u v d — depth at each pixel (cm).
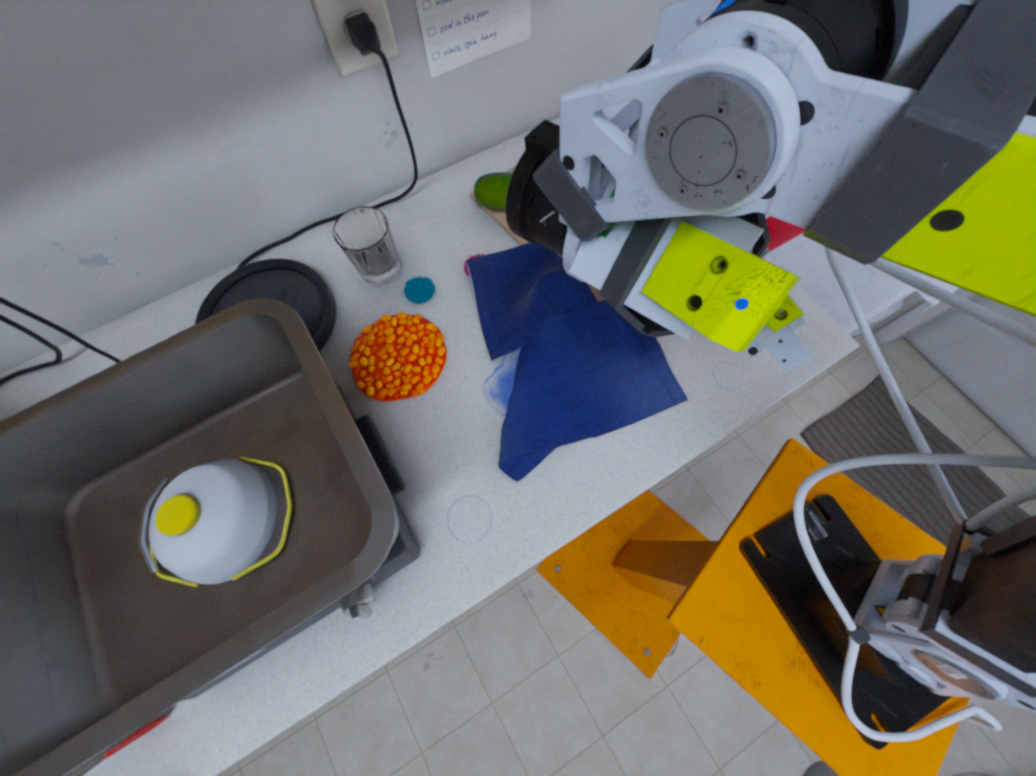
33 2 32.4
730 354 52.0
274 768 109.6
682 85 11.5
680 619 42.4
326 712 113.9
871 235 11.4
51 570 34.6
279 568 36.4
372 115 53.9
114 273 52.7
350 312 55.3
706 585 43.5
